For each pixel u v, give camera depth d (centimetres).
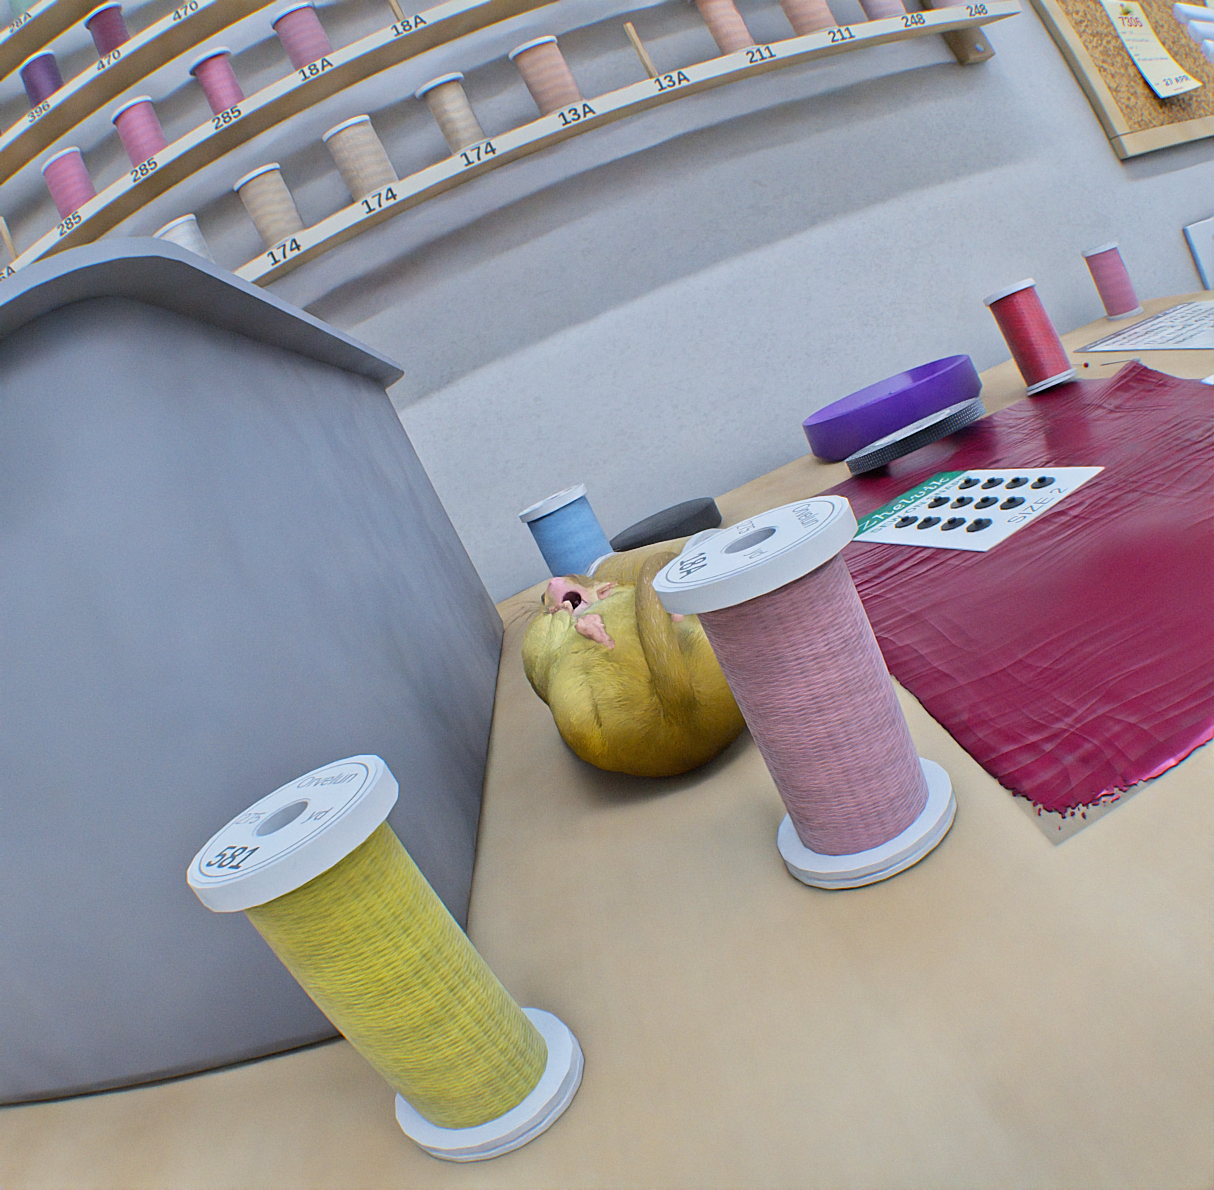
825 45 40.4
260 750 11.8
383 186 40.9
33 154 40.2
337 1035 12.6
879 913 10.5
